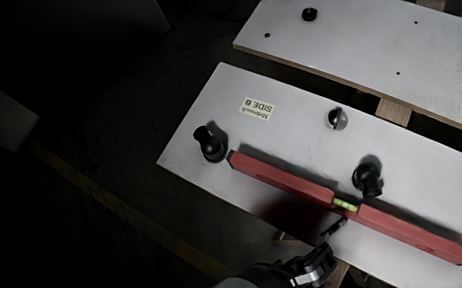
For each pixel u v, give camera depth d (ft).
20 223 5.272
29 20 4.452
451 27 2.013
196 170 2.087
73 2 4.614
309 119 2.025
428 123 4.175
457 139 3.985
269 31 2.372
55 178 5.424
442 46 1.978
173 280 4.263
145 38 5.949
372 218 1.554
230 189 1.983
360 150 1.869
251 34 2.402
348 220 1.741
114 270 4.519
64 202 5.184
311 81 4.872
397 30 2.110
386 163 1.801
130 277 4.422
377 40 2.119
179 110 5.275
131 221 4.743
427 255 1.559
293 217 1.826
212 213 4.488
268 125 2.080
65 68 5.548
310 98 2.078
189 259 4.319
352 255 1.667
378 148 1.845
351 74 2.070
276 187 1.906
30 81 6.660
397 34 2.098
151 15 5.582
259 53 2.352
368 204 1.744
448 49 1.959
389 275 1.577
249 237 4.239
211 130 2.170
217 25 5.798
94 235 4.812
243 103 2.186
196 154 2.130
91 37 5.318
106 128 5.531
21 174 5.688
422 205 1.661
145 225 4.664
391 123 1.880
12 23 4.336
